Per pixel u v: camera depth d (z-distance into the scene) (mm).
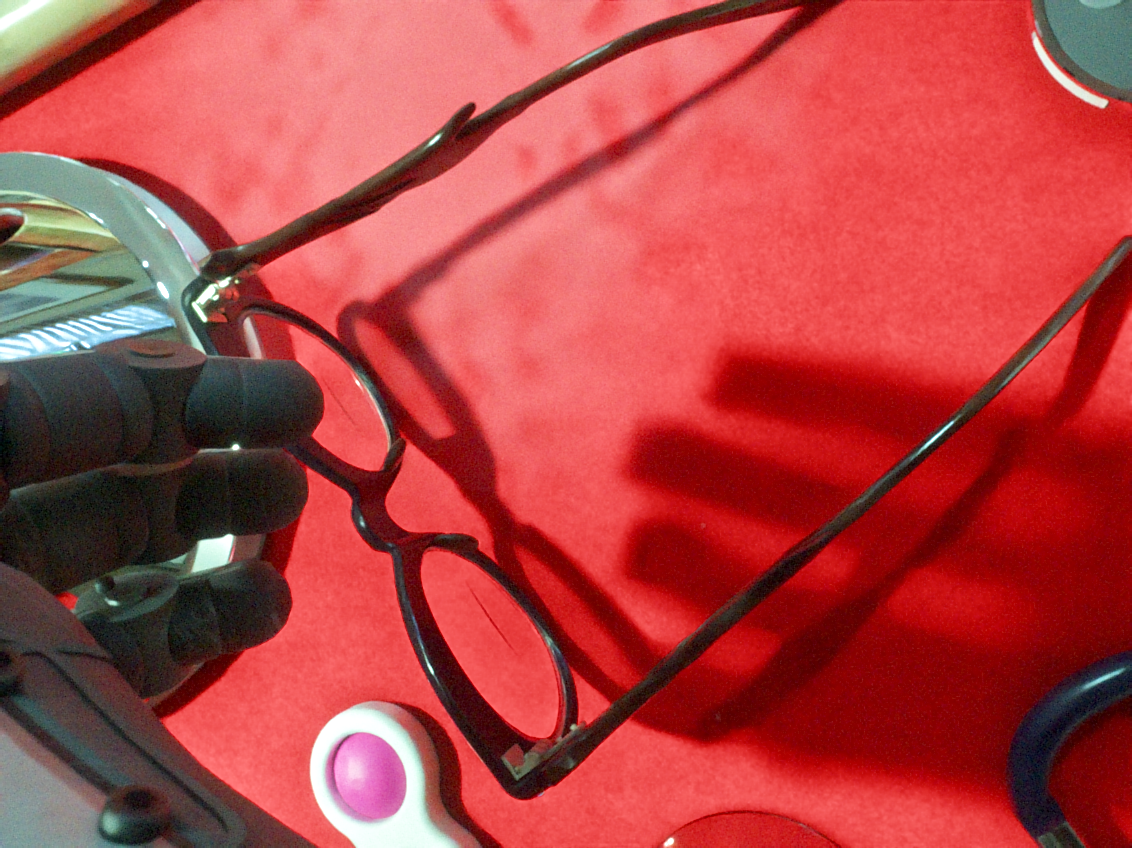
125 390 107
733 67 182
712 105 184
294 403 122
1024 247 165
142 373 110
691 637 155
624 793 191
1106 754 161
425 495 206
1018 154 165
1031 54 164
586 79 193
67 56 235
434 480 206
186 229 225
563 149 194
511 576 199
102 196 221
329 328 214
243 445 122
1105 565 161
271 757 221
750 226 181
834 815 177
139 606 125
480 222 201
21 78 236
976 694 168
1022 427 165
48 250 209
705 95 184
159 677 127
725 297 183
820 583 178
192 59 227
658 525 188
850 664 176
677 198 186
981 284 167
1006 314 166
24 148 246
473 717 161
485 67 200
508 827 200
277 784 221
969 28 168
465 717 160
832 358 176
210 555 211
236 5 222
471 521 203
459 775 204
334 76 213
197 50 226
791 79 179
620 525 191
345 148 213
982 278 167
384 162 209
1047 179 164
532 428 197
